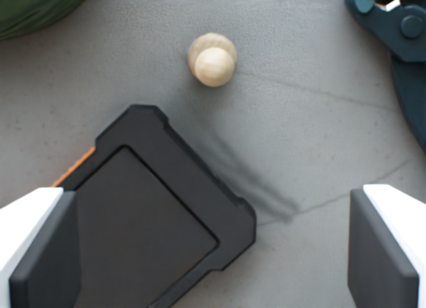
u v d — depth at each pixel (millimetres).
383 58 356
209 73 247
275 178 365
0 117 360
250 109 360
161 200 349
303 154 363
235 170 364
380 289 94
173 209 350
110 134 344
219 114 360
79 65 356
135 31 354
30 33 349
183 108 359
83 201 349
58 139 361
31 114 360
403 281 83
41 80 357
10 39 354
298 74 357
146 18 353
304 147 363
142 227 351
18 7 252
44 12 294
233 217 350
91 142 362
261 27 353
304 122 361
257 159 363
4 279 82
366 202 107
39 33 353
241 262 372
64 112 359
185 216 351
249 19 353
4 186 365
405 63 343
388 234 95
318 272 373
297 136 362
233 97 359
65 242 105
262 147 362
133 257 354
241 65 356
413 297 84
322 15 353
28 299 84
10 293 84
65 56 355
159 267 354
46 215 103
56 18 335
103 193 349
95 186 348
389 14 334
